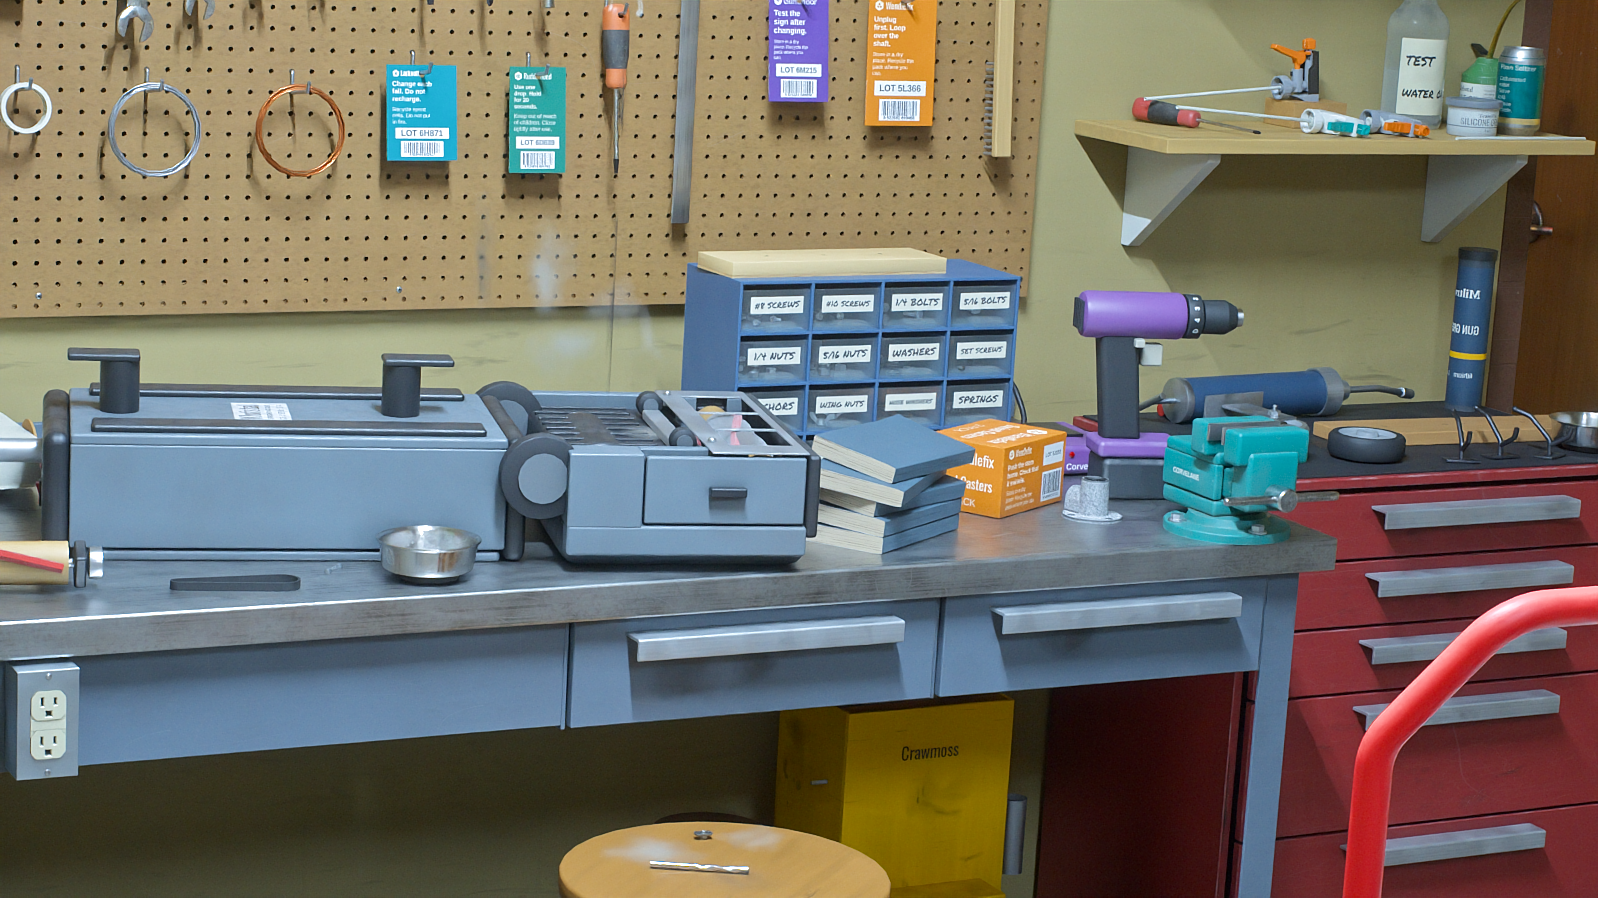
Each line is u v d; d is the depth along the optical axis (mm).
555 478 3429
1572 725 4455
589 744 4301
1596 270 6040
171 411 3490
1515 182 4820
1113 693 4455
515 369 4145
